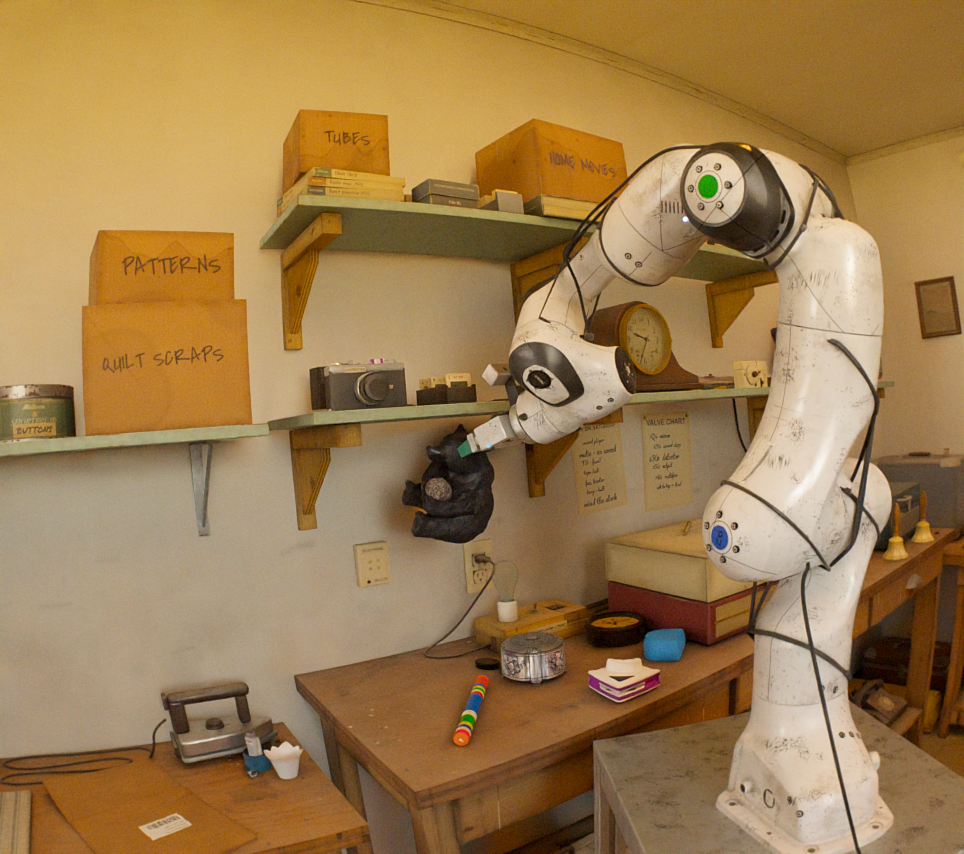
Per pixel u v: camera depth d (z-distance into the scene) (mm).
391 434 1429
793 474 563
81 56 1069
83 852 695
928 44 1502
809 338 557
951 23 1344
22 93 1005
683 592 1294
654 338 1528
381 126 1164
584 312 903
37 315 1051
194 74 1207
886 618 2625
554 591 1634
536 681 1161
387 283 1436
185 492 1198
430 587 1460
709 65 1864
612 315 1483
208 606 1207
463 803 863
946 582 2357
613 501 1742
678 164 657
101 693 1075
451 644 1446
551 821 1611
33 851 662
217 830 814
